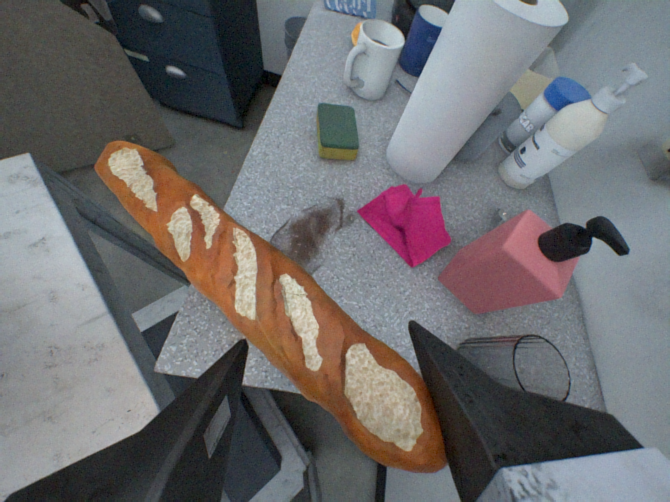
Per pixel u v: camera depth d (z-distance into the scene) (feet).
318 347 0.316
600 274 1.257
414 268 1.177
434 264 1.209
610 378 1.126
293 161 1.269
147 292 3.495
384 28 1.419
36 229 1.067
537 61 1.807
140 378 0.948
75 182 3.869
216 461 0.253
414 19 1.565
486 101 0.934
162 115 4.684
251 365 0.883
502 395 0.231
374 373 0.314
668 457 0.912
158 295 3.510
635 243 1.147
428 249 1.170
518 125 1.542
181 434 0.219
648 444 0.967
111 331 0.985
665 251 1.042
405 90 1.676
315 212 1.177
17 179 1.129
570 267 0.828
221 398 0.275
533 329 1.186
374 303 1.068
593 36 1.596
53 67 2.861
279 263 0.376
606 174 1.335
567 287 1.331
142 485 0.183
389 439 0.283
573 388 1.112
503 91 0.916
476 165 1.559
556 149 1.259
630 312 1.109
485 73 0.841
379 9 2.059
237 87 4.271
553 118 1.247
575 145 1.213
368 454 0.282
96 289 1.029
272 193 1.171
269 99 5.428
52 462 0.816
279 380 0.883
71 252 1.062
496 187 1.519
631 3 1.408
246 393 2.881
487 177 1.537
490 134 1.338
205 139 4.680
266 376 0.880
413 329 0.350
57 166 3.756
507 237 0.833
